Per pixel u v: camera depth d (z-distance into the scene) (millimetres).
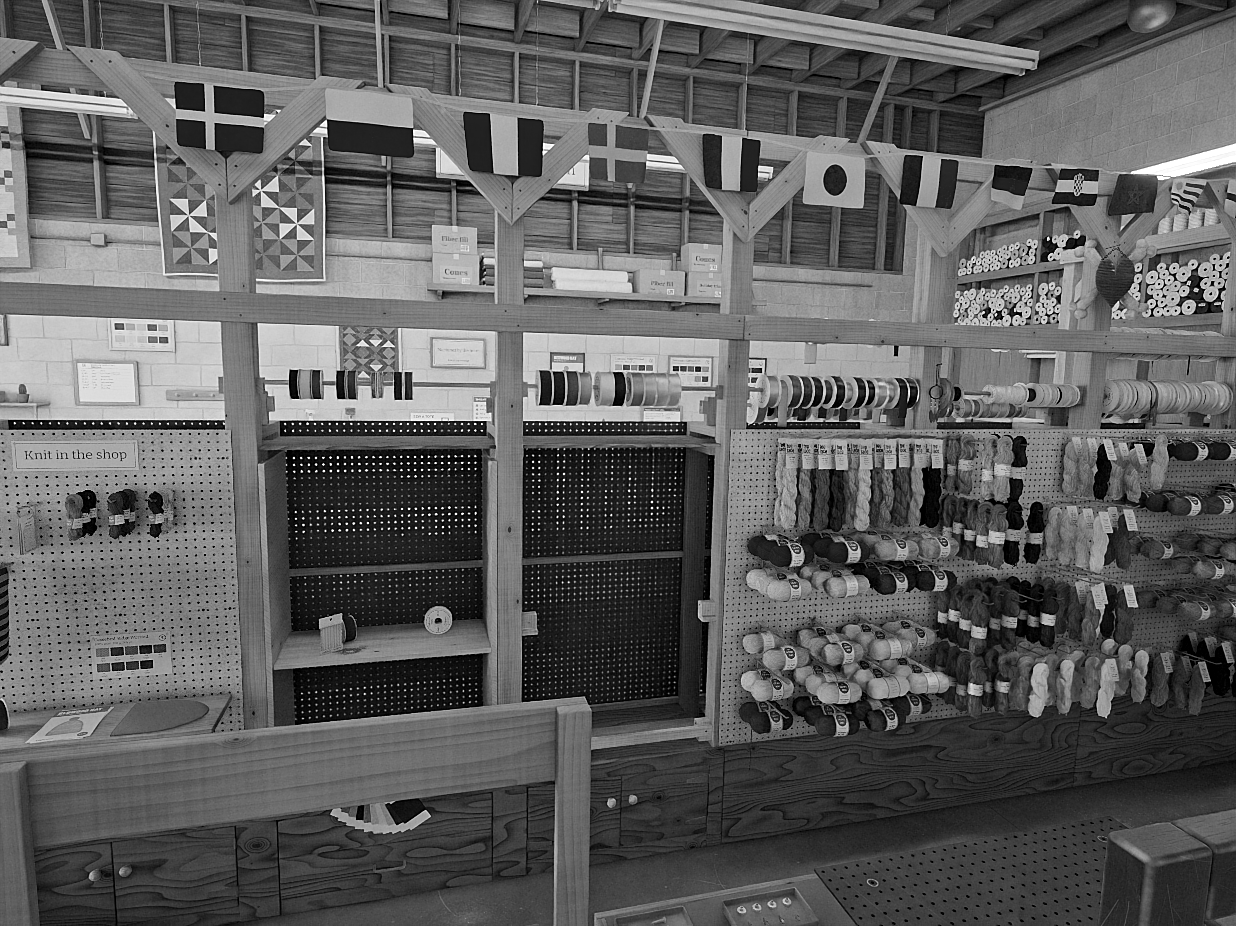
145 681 2318
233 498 2320
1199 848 397
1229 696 3615
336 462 2779
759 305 7881
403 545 2884
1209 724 3603
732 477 2770
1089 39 7157
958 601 2954
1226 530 3488
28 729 2135
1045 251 7330
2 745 2044
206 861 2423
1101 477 2980
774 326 2703
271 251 6822
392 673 2935
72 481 2196
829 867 1455
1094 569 2920
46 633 2228
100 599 2256
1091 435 3039
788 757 2977
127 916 2379
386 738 786
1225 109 6150
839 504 2675
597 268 7716
